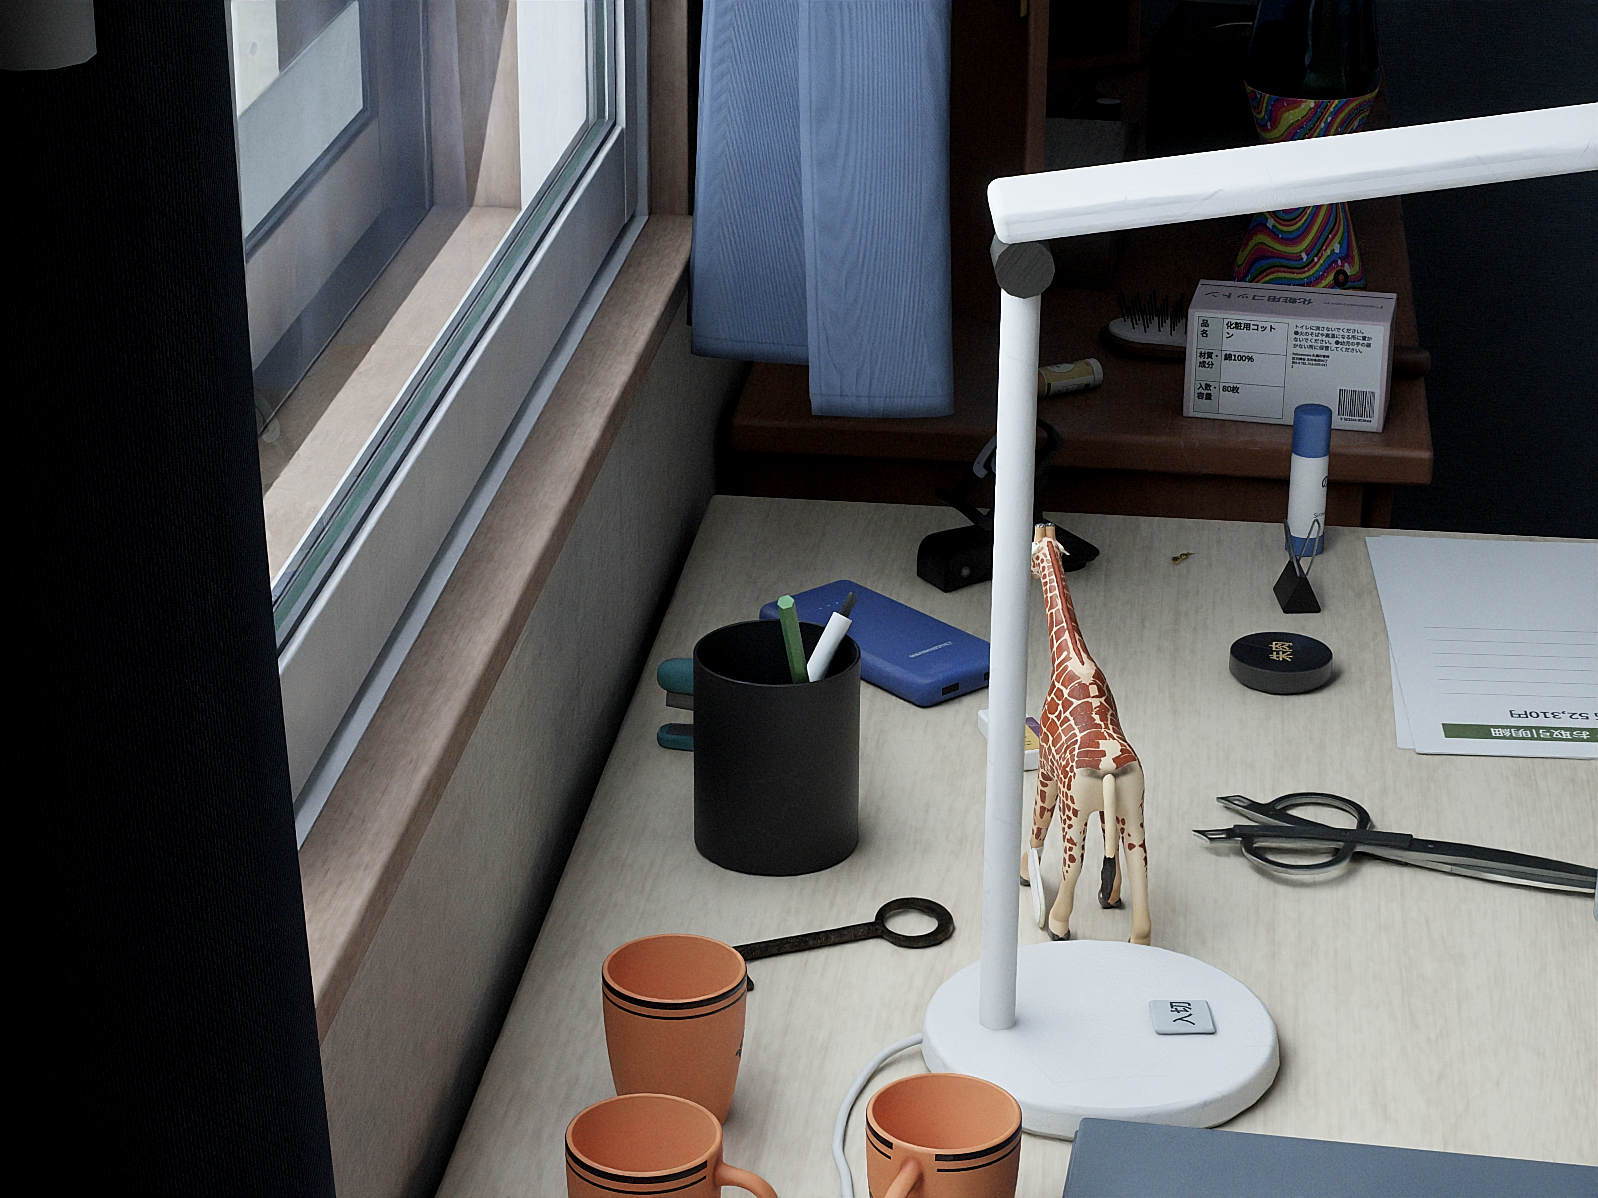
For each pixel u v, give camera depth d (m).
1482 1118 1.494
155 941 0.530
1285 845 1.727
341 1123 1.315
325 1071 1.285
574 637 1.765
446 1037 1.501
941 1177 1.338
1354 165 1.367
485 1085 1.513
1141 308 2.363
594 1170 1.323
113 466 0.499
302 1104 0.549
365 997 1.344
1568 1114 1.497
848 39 1.738
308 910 1.233
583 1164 1.327
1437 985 1.599
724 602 2.003
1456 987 1.598
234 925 0.531
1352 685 1.903
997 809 1.487
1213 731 1.848
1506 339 3.324
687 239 1.965
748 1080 1.519
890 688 1.884
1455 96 3.241
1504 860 1.693
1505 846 1.728
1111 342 2.341
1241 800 1.762
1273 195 1.366
